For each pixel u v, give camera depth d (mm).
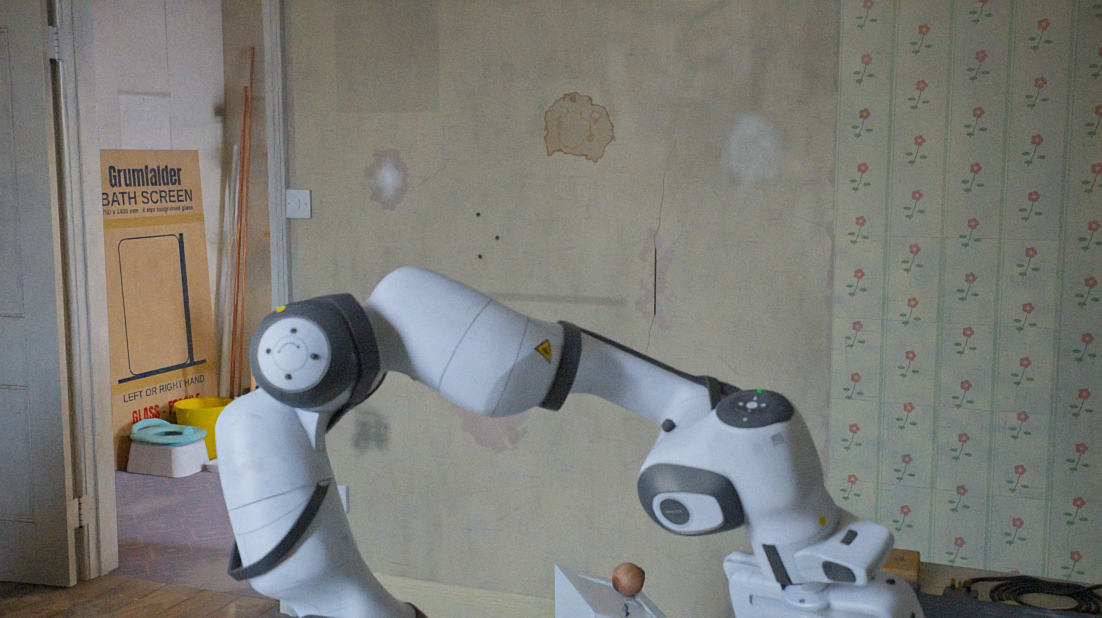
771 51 3197
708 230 3318
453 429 3696
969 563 3157
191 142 6392
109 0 5815
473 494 3695
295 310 1173
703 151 3298
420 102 3608
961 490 3142
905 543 3214
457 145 3578
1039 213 2995
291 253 3860
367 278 3749
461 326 1200
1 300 4186
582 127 3423
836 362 3226
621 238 3417
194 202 6319
